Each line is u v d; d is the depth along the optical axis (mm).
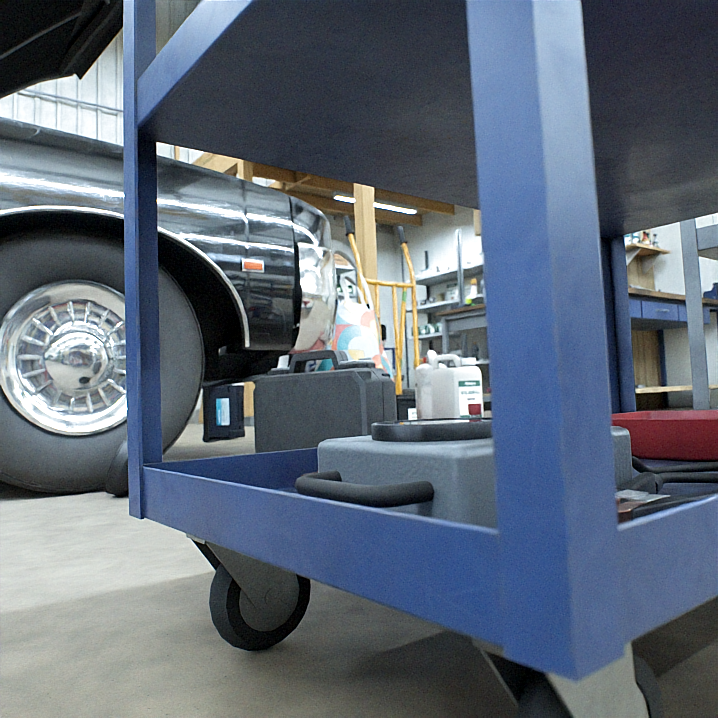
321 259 1998
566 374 213
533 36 219
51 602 715
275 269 1897
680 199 849
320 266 1991
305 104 532
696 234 1215
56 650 571
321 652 548
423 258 8509
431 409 2431
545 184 215
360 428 1360
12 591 763
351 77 490
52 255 1591
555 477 211
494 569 235
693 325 1217
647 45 457
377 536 290
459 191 782
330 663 524
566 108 226
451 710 436
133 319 551
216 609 531
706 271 5603
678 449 736
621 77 504
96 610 683
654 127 606
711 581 272
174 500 482
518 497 223
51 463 1553
